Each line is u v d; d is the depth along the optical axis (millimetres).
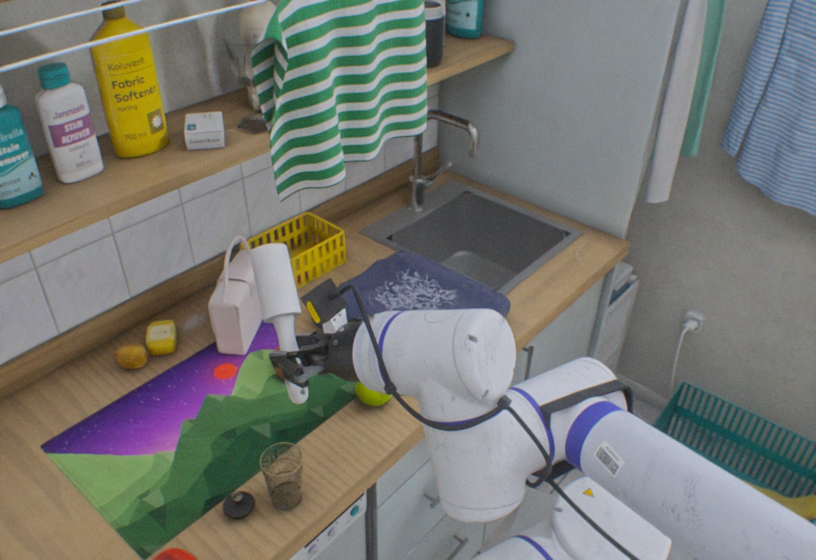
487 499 755
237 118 1261
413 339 747
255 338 1382
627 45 1486
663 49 1439
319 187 945
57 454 1138
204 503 1070
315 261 1522
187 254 1447
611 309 2118
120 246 1316
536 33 1616
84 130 1031
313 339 939
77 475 1106
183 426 1194
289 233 1638
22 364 1240
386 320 793
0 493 1072
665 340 2348
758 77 1671
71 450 1146
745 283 2066
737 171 1932
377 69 956
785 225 1909
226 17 1295
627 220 1685
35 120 1100
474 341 712
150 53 1071
